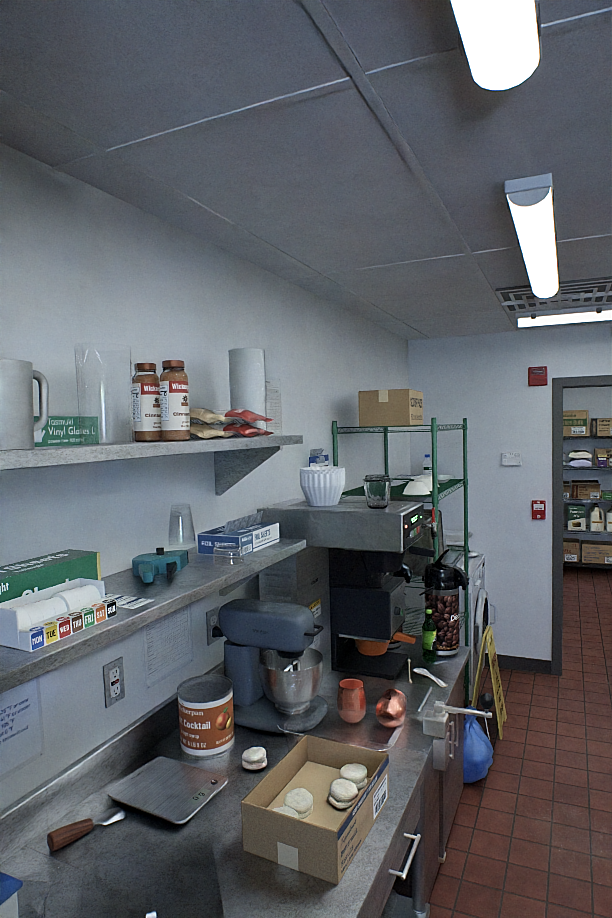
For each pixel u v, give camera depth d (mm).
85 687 1422
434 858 2058
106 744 1454
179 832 1261
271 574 2065
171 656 1733
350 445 3166
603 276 2498
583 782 2778
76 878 1125
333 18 864
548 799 2663
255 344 2210
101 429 1479
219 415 1559
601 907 2026
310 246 2002
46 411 1040
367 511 1918
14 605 1050
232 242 1934
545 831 2447
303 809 1226
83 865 1161
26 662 927
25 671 918
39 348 1301
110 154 1270
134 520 1592
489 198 1601
